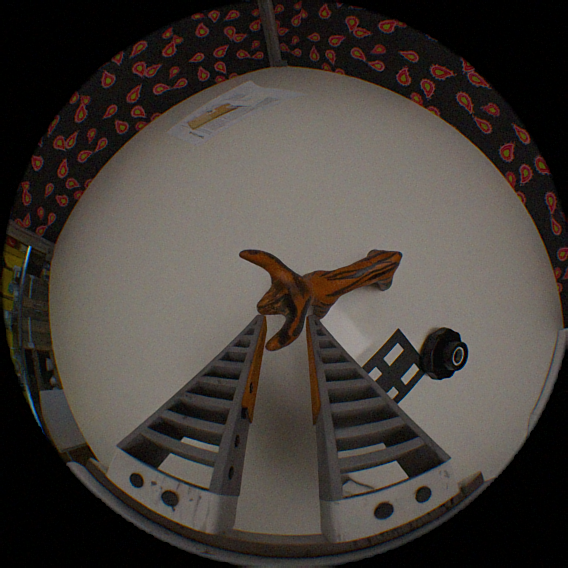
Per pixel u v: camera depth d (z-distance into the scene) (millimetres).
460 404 100
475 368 107
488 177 162
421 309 132
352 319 138
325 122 204
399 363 124
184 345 145
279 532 69
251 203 172
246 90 278
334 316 140
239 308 148
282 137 199
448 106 165
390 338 130
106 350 151
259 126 213
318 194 168
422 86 171
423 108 230
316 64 308
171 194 193
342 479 98
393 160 175
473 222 145
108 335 156
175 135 247
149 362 143
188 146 223
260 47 262
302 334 139
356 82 273
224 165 194
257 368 67
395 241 149
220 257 161
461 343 91
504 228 136
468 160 174
